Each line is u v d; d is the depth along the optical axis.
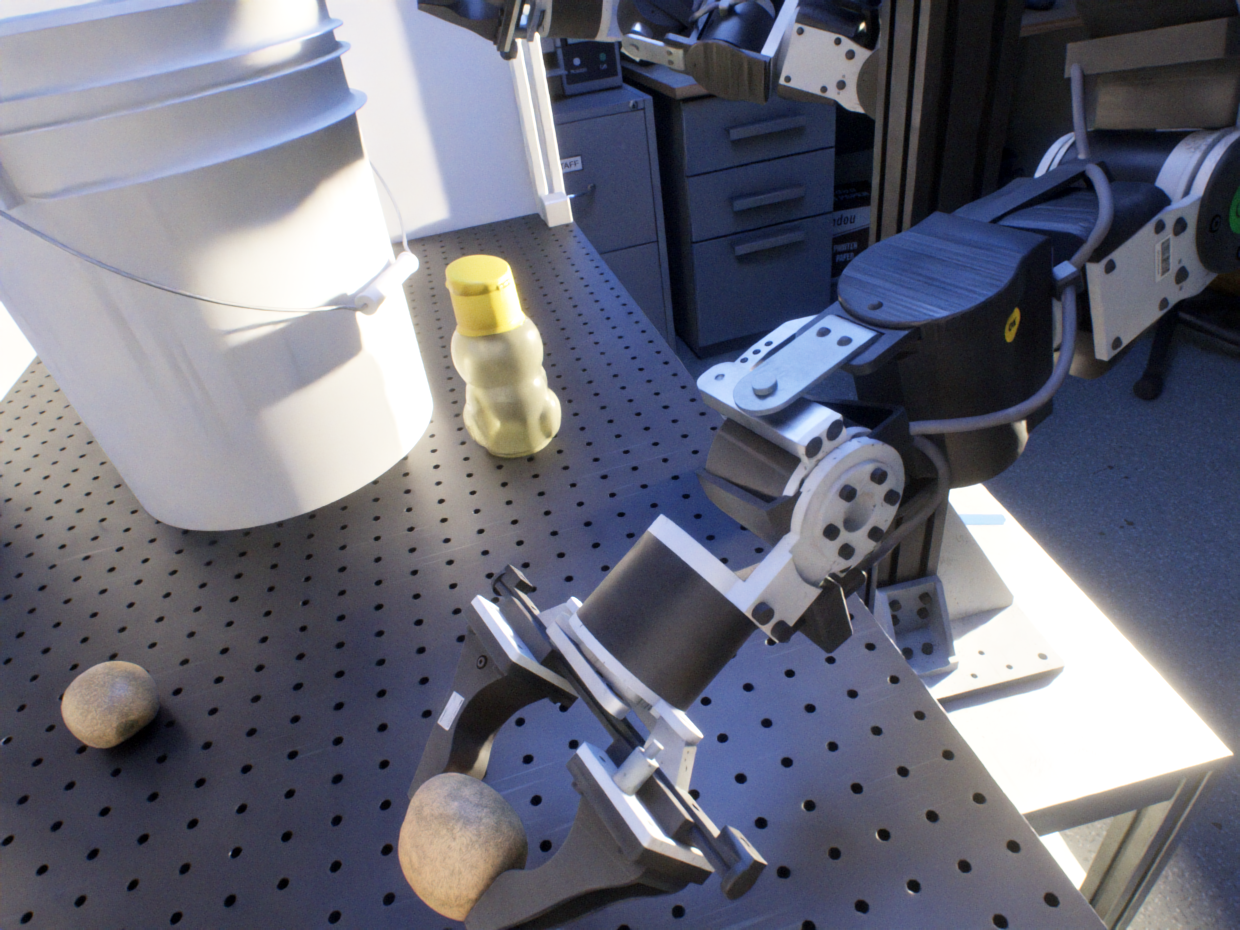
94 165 0.438
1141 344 2.026
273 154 0.491
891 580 0.720
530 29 0.623
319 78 0.517
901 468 0.282
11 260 0.473
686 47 0.620
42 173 0.435
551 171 1.104
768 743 0.404
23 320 0.514
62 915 0.370
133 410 0.538
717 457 0.294
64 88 0.412
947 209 0.507
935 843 0.352
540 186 1.111
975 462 0.311
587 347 0.791
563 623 0.295
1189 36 0.293
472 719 0.315
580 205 1.932
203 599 0.546
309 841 0.388
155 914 0.365
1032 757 0.643
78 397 0.550
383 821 0.392
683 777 0.256
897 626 0.735
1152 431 1.726
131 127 0.435
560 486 0.605
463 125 1.074
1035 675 0.700
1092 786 0.617
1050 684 0.698
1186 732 0.644
